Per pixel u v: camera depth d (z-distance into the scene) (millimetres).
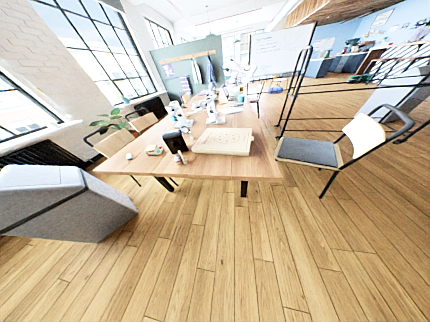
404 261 657
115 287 727
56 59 1609
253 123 915
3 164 1232
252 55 2882
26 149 1297
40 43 1479
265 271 697
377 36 5117
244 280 679
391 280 610
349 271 654
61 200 660
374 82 3791
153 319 611
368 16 5448
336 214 889
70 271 823
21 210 572
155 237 928
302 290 622
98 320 632
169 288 693
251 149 639
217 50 3074
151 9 3476
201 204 1106
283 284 647
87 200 755
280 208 980
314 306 578
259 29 6456
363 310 552
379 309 548
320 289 617
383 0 3924
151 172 594
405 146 1358
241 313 590
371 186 1029
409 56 3023
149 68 3368
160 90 3836
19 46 1338
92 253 897
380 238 747
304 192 1067
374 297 576
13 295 760
